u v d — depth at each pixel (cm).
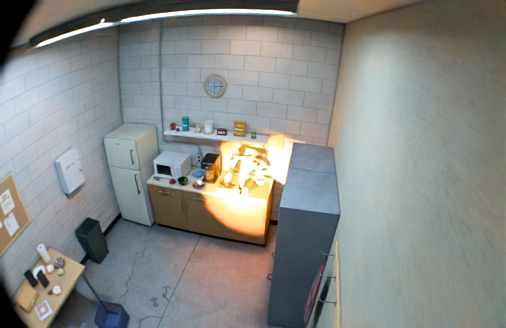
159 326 259.5
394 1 82.9
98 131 329.1
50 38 121.6
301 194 213.9
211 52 324.7
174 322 269.5
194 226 395.0
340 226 188.7
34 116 195.7
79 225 301.8
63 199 266.1
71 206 283.5
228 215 374.9
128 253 349.6
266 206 360.9
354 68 207.0
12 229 167.4
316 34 300.3
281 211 200.0
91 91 294.1
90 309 248.4
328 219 198.8
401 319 62.8
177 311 284.3
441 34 57.9
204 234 410.2
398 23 95.6
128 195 378.4
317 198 211.0
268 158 392.0
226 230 389.8
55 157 244.5
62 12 79.0
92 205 332.8
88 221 319.1
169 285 316.7
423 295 55.0
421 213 67.0
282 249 219.3
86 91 283.3
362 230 127.6
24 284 172.4
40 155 216.2
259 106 355.5
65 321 216.2
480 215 39.8
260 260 379.0
